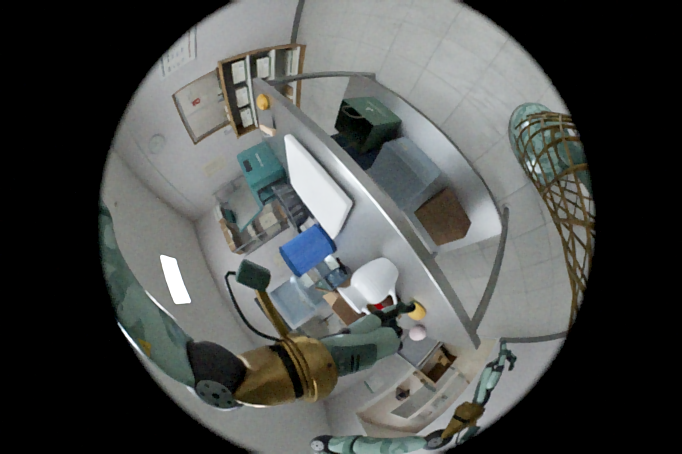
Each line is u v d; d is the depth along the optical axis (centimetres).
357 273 36.3
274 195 84.2
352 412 106.0
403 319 56.3
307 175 41.1
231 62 65.9
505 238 46.4
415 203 99.9
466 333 24.7
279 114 41.4
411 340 161.4
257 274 9.6
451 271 128.3
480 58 20.9
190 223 197.8
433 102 64.5
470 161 69.0
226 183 223.5
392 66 63.8
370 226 36.9
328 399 154.9
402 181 73.3
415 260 29.5
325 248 69.2
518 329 58.6
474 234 70.9
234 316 183.0
